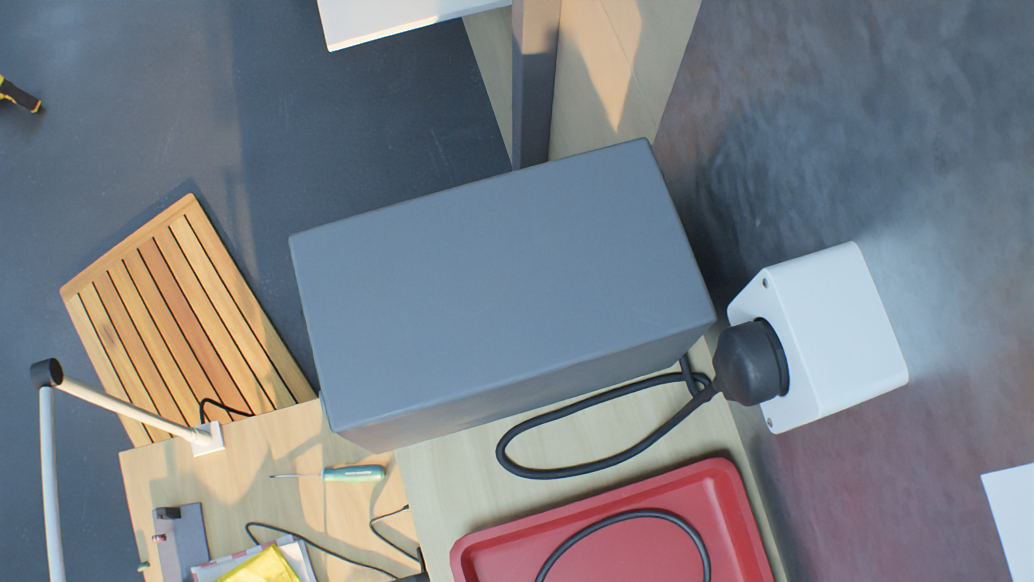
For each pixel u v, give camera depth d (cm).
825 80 32.2
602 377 53.0
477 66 227.5
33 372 63.7
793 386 33.8
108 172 218.6
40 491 189.2
